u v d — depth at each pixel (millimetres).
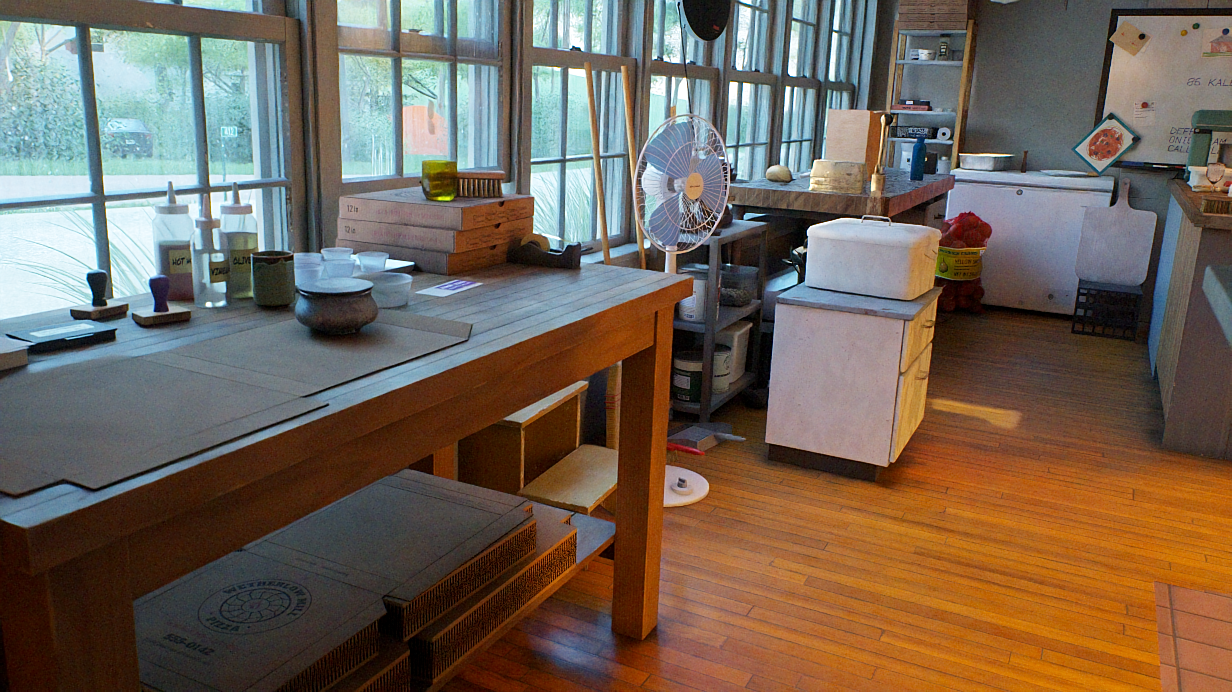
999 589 2561
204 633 1475
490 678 2086
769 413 3361
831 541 2803
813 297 3266
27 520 846
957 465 3438
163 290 1529
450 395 1366
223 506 1072
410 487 2043
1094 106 6140
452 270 2033
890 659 2217
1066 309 5920
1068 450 3636
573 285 1976
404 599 1597
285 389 1225
